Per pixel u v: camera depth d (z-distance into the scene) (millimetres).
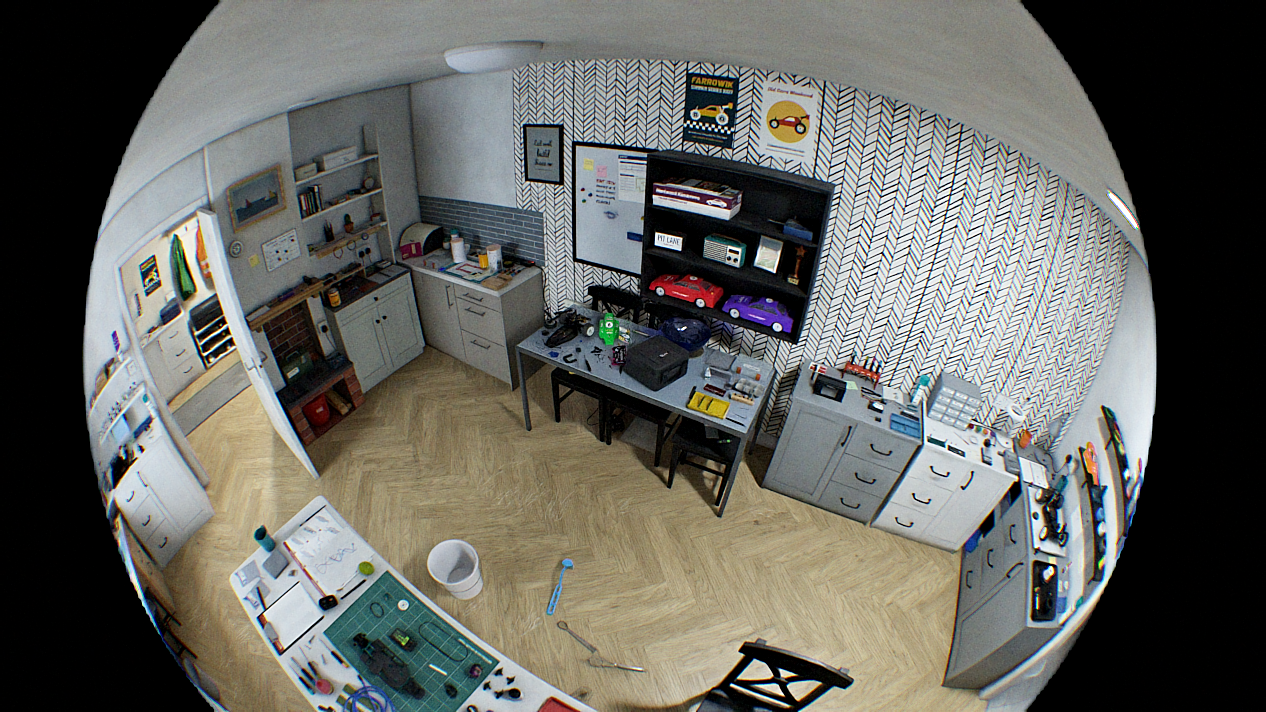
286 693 1279
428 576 2168
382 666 1091
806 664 1086
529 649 1882
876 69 820
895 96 1421
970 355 1997
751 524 2567
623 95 2343
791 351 2660
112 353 1242
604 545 2447
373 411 3257
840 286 2289
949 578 2040
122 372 1382
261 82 582
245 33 215
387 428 3116
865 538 2411
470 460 2929
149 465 1493
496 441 3093
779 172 2068
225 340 3703
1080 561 976
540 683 1171
